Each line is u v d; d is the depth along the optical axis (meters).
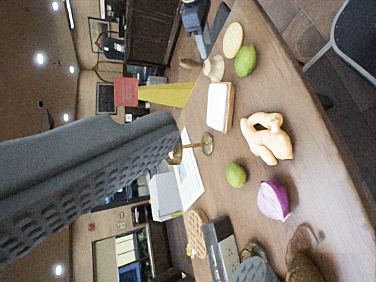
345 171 0.209
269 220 0.346
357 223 0.193
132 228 3.962
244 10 0.382
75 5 3.555
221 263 0.416
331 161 0.227
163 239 4.189
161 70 4.034
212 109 0.495
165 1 2.264
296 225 0.285
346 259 0.205
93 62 5.038
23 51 1.826
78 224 3.436
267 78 0.337
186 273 3.080
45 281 2.010
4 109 1.466
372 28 0.488
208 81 0.564
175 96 1.673
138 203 4.287
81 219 3.506
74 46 4.338
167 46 2.946
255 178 0.384
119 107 5.193
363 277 0.183
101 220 3.704
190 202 0.740
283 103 0.305
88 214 3.619
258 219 0.377
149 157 0.054
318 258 0.244
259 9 0.346
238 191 0.444
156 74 3.670
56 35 2.992
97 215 3.706
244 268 0.054
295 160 0.286
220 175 0.524
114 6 3.892
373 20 0.483
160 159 0.066
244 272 0.053
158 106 4.454
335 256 0.219
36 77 2.190
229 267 0.413
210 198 0.588
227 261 0.419
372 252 0.176
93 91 4.975
